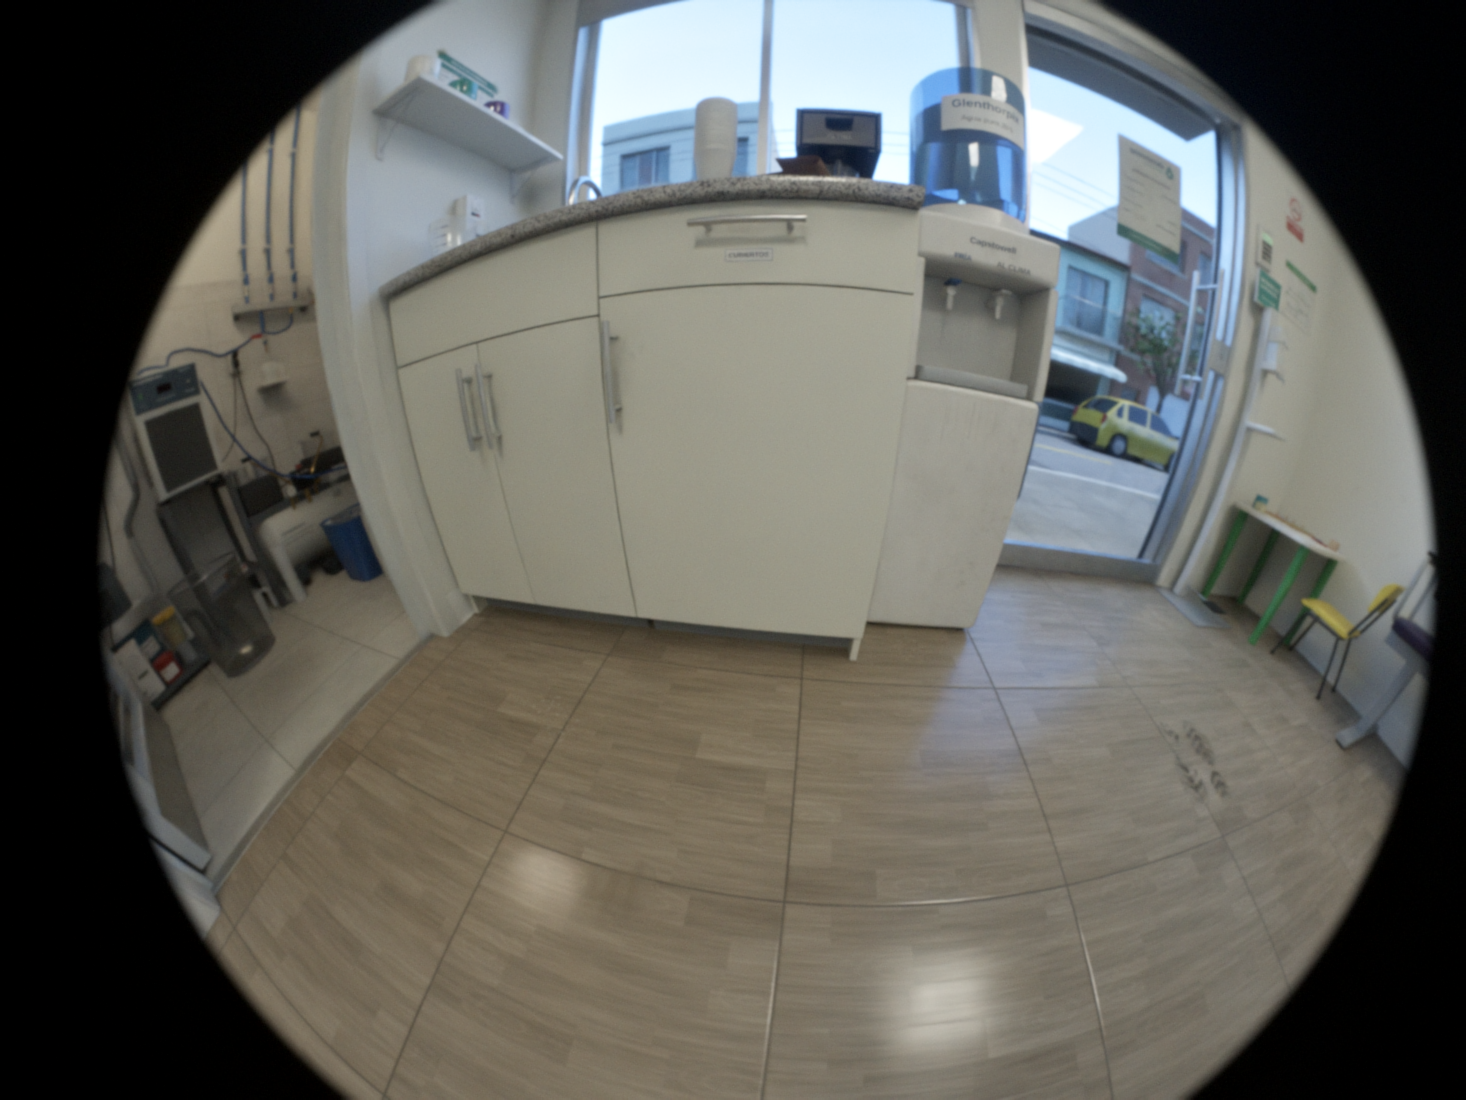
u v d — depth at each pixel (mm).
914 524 787
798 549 692
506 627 886
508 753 573
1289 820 279
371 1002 159
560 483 672
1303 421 627
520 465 658
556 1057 196
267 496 793
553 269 459
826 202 387
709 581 751
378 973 197
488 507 718
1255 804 351
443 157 405
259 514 760
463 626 874
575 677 759
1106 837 420
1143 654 818
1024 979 273
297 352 851
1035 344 574
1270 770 395
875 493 619
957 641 899
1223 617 965
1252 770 418
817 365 522
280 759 394
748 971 326
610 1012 261
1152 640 870
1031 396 615
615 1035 237
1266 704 558
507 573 810
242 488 669
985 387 621
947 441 684
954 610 888
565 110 568
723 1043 245
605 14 334
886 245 411
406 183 363
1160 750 541
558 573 789
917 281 534
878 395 534
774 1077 211
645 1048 230
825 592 733
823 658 847
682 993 296
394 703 613
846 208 388
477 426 619
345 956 190
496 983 254
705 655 845
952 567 828
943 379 629
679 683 767
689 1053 231
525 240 428
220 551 664
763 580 735
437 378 565
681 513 680
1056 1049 178
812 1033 257
